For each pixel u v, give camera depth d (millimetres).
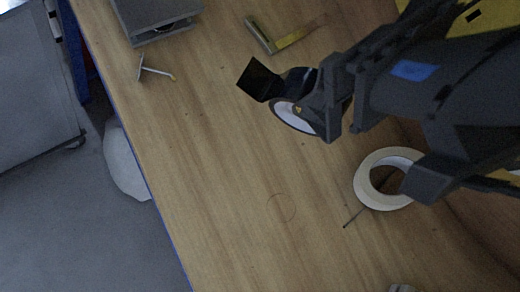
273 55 775
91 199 1650
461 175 345
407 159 668
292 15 788
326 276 713
